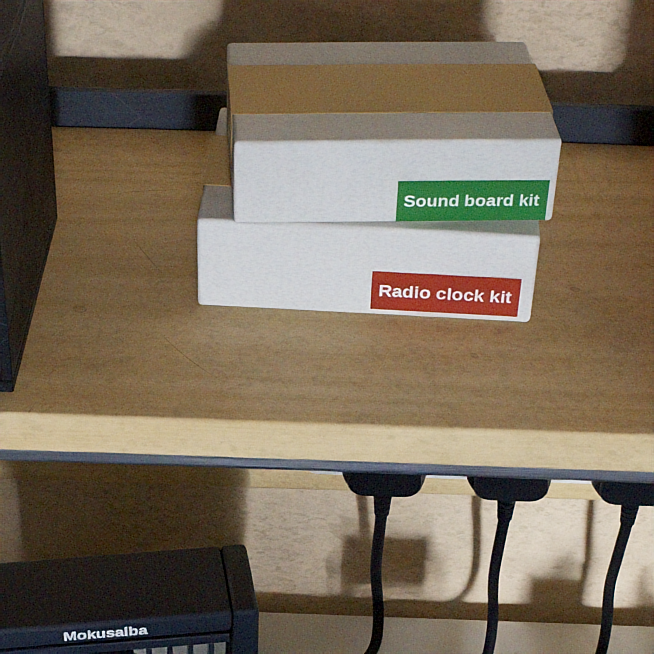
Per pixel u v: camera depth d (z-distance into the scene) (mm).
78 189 905
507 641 1200
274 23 966
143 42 976
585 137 948
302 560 1216
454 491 1121
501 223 796
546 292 837
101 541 1212
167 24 969
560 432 756
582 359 796
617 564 1093
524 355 798
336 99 796
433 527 1192
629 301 833
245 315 819
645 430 757
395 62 826
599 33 962
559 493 1118
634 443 757
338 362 792
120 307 823
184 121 952
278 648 1192
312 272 809
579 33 962
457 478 1067
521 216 795
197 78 989
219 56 980
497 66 824
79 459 800
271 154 770
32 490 1186
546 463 766
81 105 948
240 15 964
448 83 810
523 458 765
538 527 1188
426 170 779
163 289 835
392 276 806
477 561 1210
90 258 855
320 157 772
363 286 811
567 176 921
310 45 839
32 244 807
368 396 773
